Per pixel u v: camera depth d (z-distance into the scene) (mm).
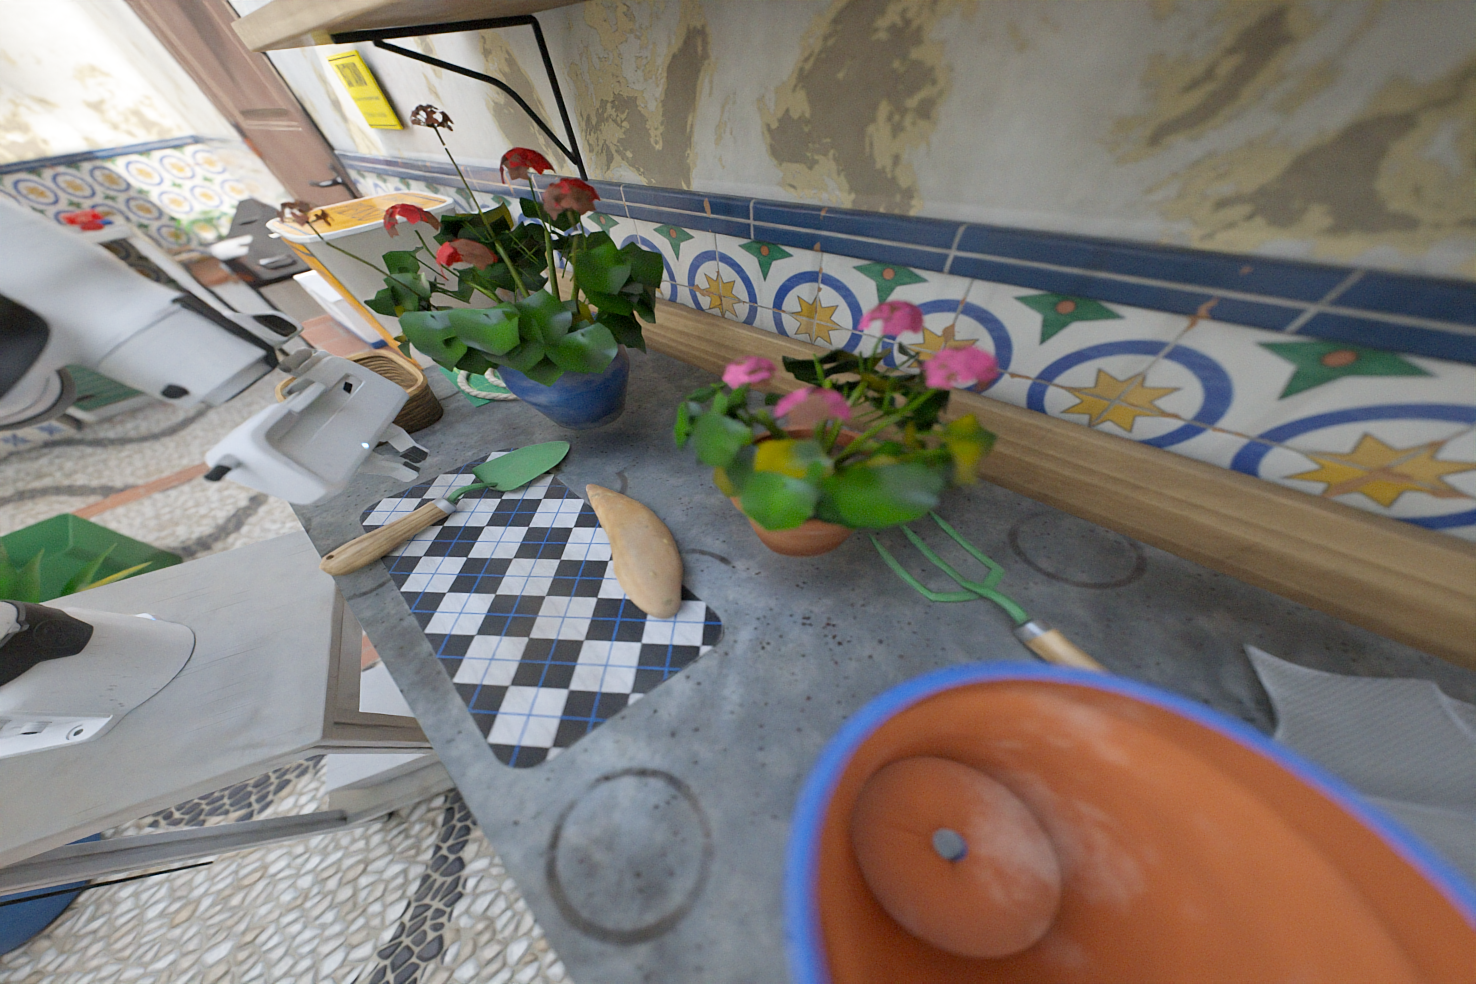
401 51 377
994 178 292
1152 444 339
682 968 233
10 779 436
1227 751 160
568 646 361
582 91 459
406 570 432
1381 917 137
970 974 207
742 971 231
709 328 562
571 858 269
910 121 299
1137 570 366
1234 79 208
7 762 448
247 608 555
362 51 673
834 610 366
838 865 173
